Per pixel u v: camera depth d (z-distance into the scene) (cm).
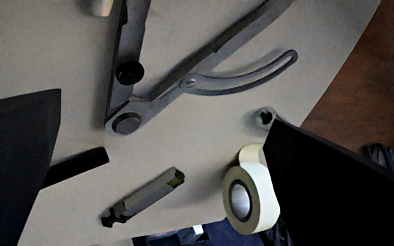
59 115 8.0
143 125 17.3
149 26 13.0
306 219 6.5
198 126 20.1
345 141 242.0
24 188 6.1
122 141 19.5
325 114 195.8
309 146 6.4
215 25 13.6
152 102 16.0
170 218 31.4
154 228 32.5
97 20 12.2
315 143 6.2
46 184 18.9
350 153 5.5
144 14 11.5
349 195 5.2
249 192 23.9
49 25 11.7
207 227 207.1
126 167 22.0
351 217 5.1
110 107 15.5
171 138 20.5
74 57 13.5
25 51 12.5
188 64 14.9
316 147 6.1
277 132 7.8
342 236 5.3
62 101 15.5
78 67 14.0
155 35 13.5
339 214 5.4
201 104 18.4
